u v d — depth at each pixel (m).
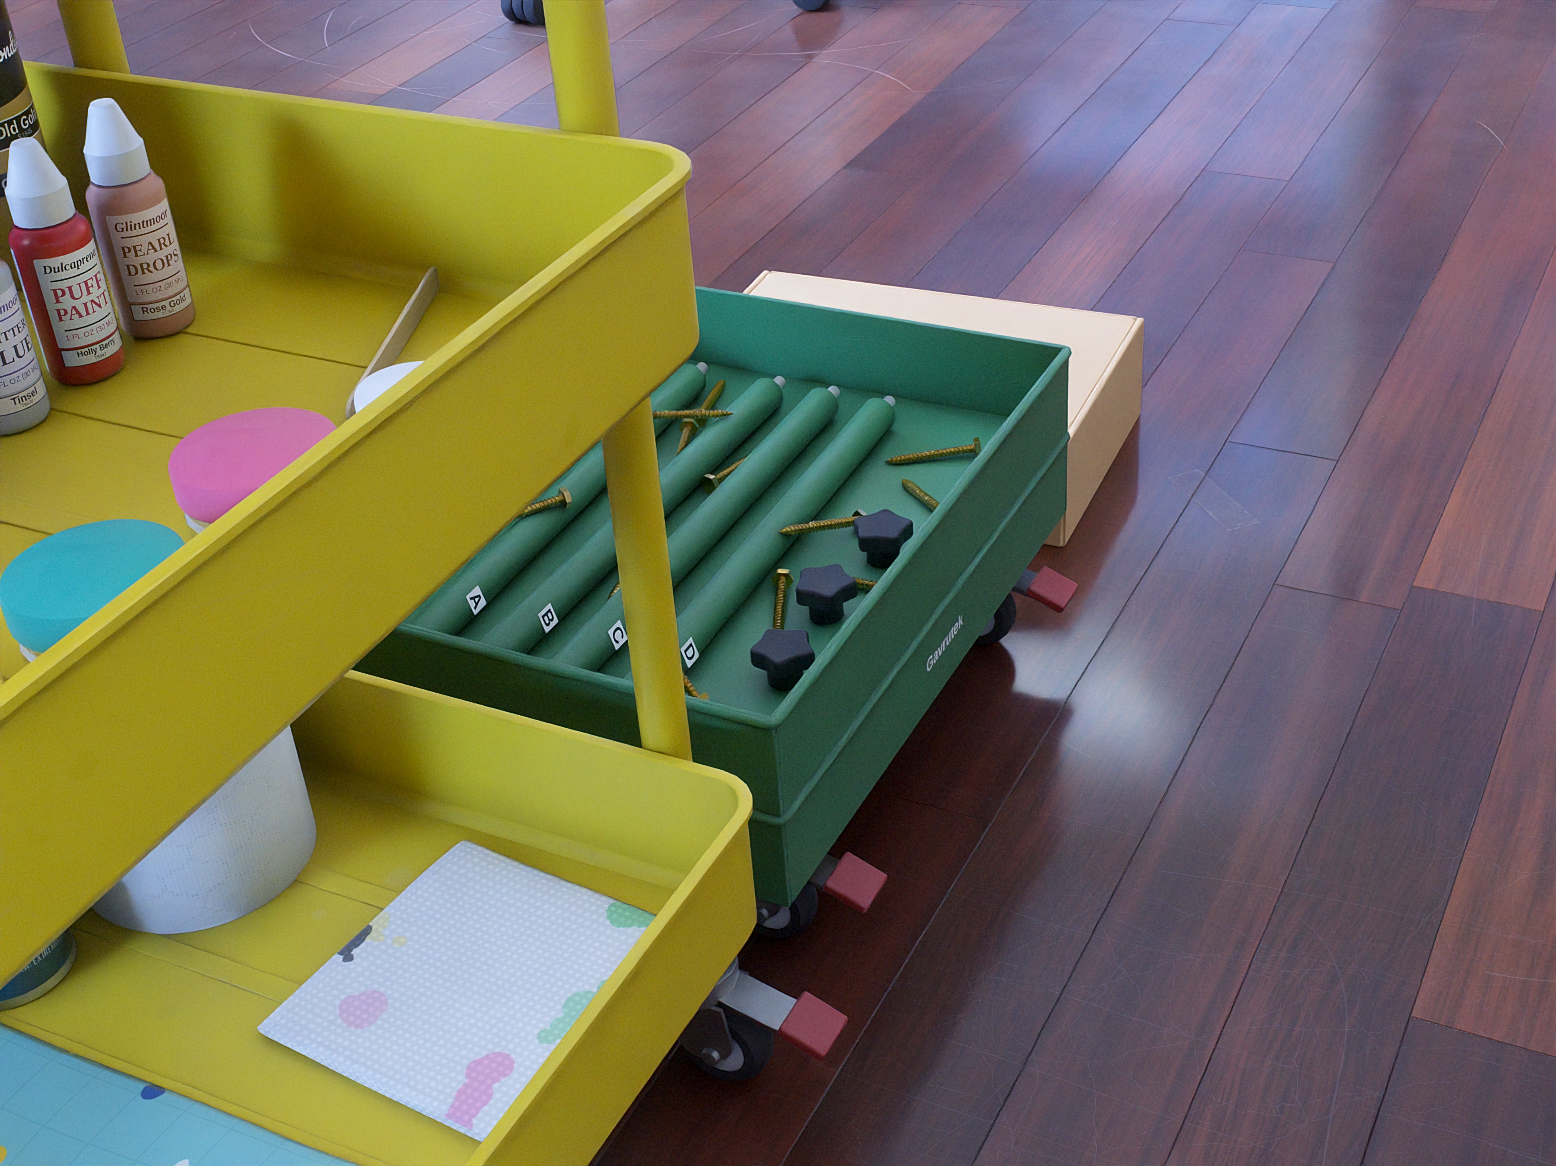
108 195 0.748
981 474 1.134
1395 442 1.487
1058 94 2.116
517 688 1.012
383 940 0.905
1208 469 1.474
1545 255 1.727
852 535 1.172
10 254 0.816
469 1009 0.868
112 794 0.509
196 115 0.816
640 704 0.893
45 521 0.669
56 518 0.670
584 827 0.945
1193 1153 0.959
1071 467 1.378
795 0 2.391
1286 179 1.896
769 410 1.283
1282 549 1.380
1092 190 1.906
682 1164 0.974
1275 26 2.245
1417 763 1.184
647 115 2.145
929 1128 0.982
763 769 0.962
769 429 1.282
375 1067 0.843
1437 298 1.674
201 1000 0.890
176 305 0.777
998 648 1.307
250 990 0.892
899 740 1.102
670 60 2.284
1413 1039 1.009
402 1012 0.869
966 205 1.895
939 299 1.552
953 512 1.105
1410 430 1.500
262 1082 0.847
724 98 2.172
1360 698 1.239
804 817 1.001
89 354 0.744
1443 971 1.046
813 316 1.303
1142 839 1.146
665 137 2.089
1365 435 1.499
